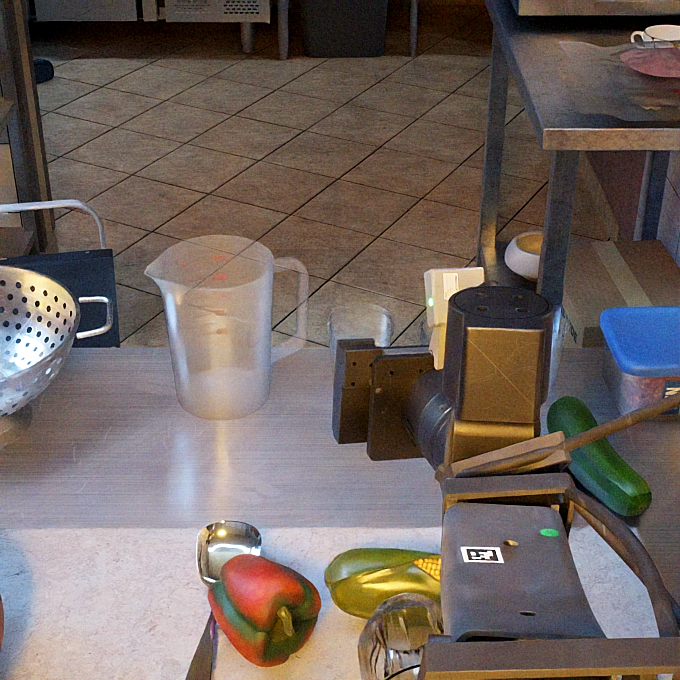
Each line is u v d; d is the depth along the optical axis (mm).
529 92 2036
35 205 2102
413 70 4784
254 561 941
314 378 1287
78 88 4594
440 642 402
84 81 4661
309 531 1074
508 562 528
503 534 560
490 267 2858
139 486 1130
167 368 1303
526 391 649
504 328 638
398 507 1105
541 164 3996
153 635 966
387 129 4254
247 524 1035
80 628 972
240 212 3675
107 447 1181
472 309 664
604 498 1089
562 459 639
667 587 1017
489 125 2780
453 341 670
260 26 5265
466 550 540
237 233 3554
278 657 924
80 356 1322
